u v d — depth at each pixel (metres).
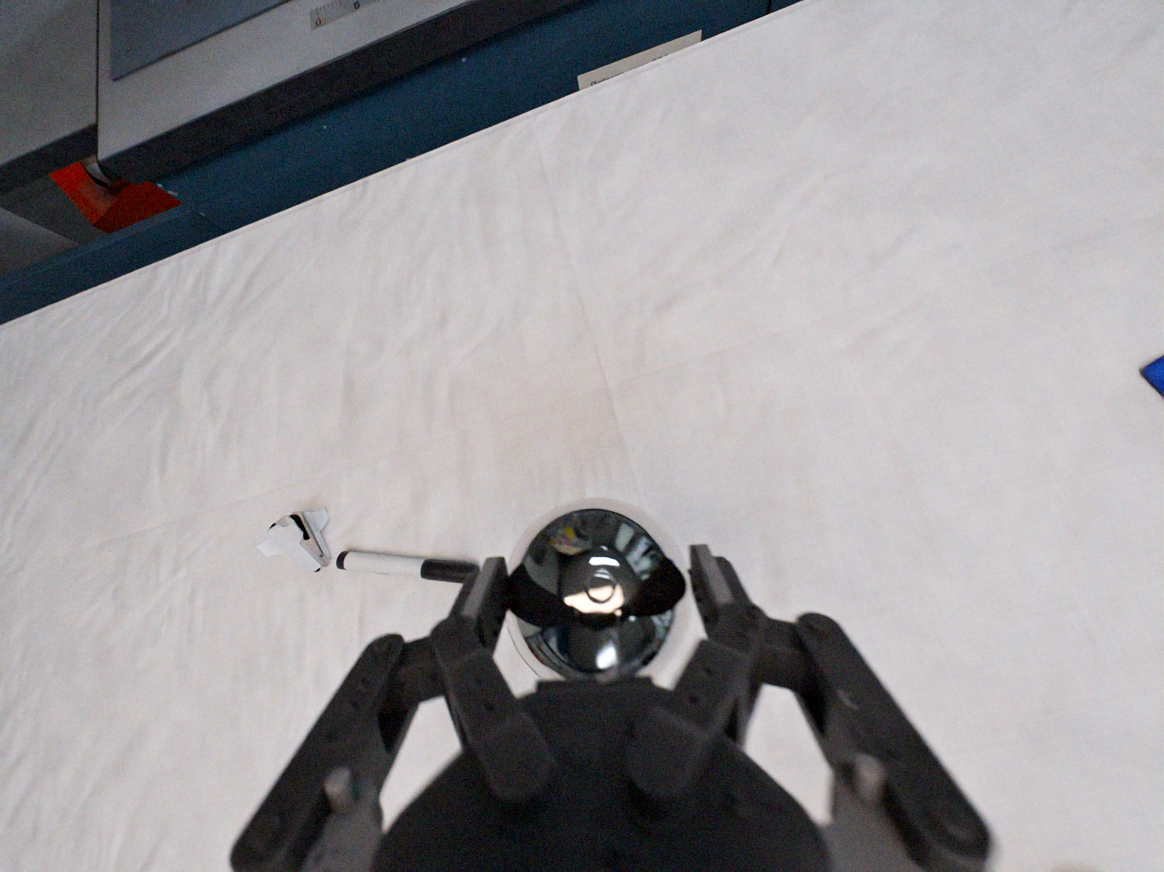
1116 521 0.311
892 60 0.404
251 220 0.673
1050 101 0.372
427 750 0.370
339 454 0.437
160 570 0.451
